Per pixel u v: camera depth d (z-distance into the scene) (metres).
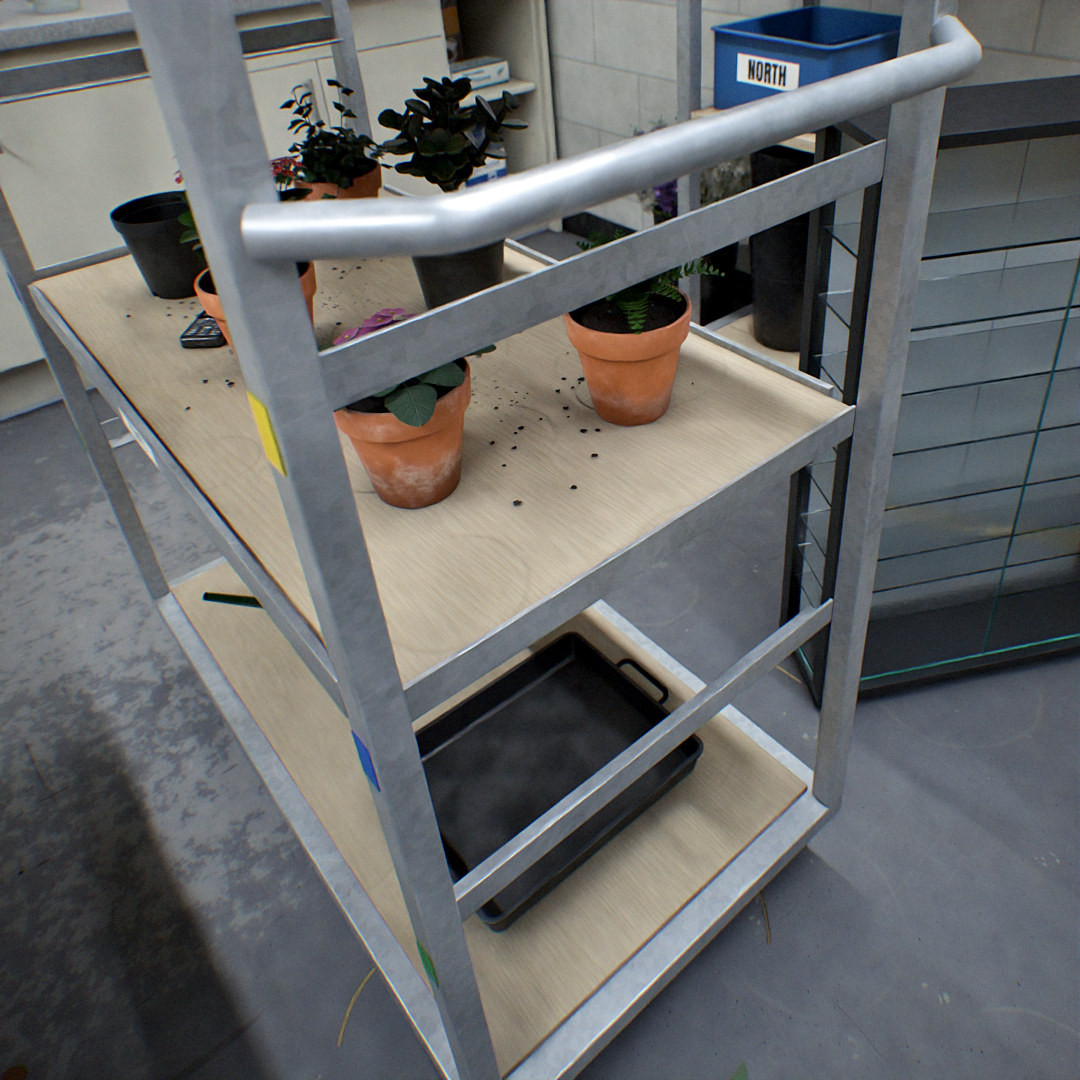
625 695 1.293
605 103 2.873
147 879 1.285
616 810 1.156
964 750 1.402
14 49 2.029
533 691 1.322
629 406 0.848
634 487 0.787
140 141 2.268
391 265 1.221
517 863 0.770
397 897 1.076
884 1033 1.082
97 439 1.375
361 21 2.519
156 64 0.349
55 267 1.246
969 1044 1.068
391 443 0.720
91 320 1.119
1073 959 1.142
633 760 0.835
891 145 0.722
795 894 1.226
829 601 0.991
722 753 1.223
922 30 0.665
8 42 1.986
